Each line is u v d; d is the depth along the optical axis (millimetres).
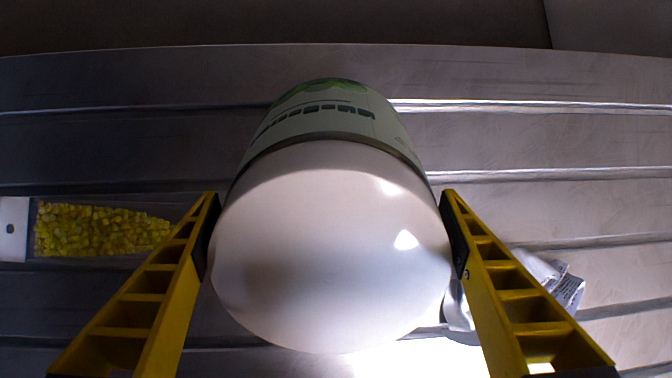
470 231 141
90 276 265
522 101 309
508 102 309
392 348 278
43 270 273
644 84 323
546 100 311
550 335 100
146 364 90
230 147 285
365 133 144
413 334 289
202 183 292
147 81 285
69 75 280
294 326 151
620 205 307
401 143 157
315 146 131
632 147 314
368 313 147
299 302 144
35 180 269
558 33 1296
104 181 274
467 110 317
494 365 104
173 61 288
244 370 267
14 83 275
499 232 295
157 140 280
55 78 279
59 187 281
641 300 300
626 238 317
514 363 92
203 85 288
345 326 151
